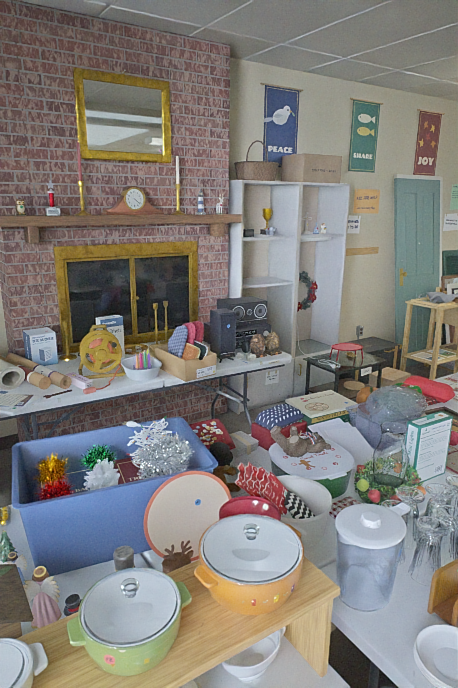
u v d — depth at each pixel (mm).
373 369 4807
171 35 3148
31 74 2776
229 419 3999
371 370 4794
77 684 789
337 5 2700
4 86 2718
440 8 2731
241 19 2923
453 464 1864
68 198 3040
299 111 4172
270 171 3792
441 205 5388
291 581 916
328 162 4040
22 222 2792
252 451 1977
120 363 2937
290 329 4228
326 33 3153
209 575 920
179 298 3861
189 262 3583
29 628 1155
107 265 3551
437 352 4757
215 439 1809
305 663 1074
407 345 5047
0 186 2822
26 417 2962
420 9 2747
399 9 2750
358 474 1696
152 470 1426
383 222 5056
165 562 1162
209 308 3794
